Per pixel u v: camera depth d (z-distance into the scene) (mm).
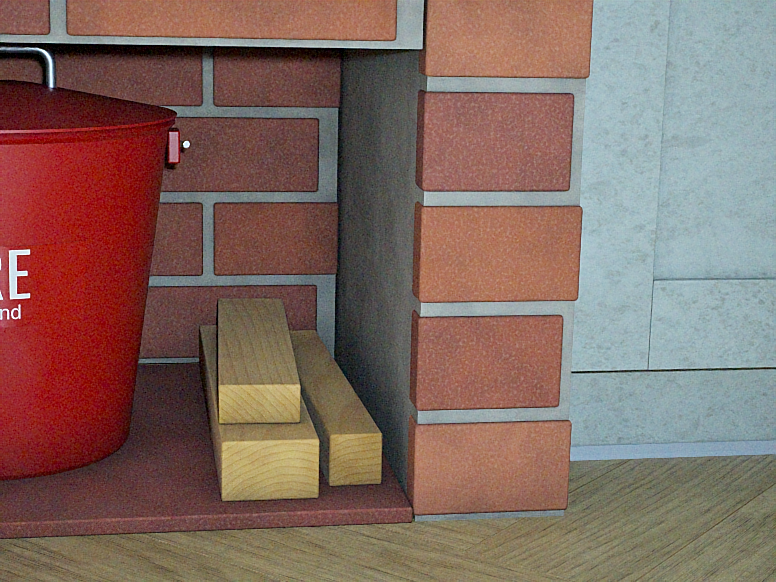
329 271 1438
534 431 1062
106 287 1091
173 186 1394
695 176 1117
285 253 1426
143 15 955
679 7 1088
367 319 1272
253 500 1064
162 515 1031
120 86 1367
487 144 1012
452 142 1007
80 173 1042
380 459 1100
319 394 1193
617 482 1159
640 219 1109
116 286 1100
